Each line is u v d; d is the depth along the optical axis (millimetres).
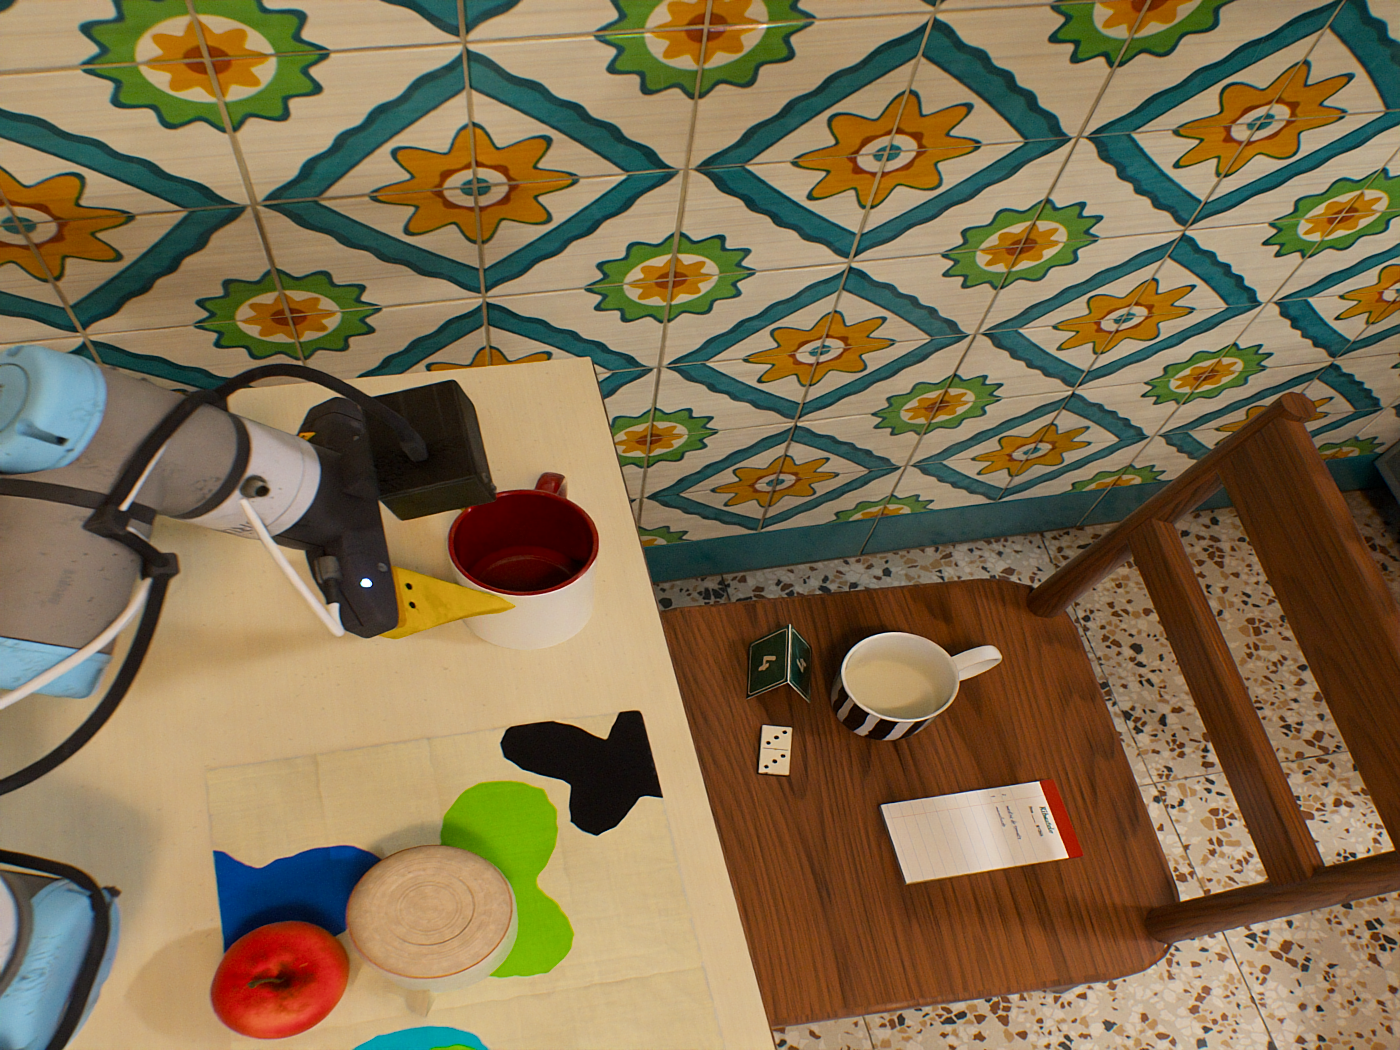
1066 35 915
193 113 837
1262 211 1164
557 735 828
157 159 867
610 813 806
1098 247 1169
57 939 567
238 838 781
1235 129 1048
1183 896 1554
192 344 1059
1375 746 865
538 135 911
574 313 1116
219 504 618
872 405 1366
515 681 846
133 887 764
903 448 1476
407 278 1031
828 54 890
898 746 1148
